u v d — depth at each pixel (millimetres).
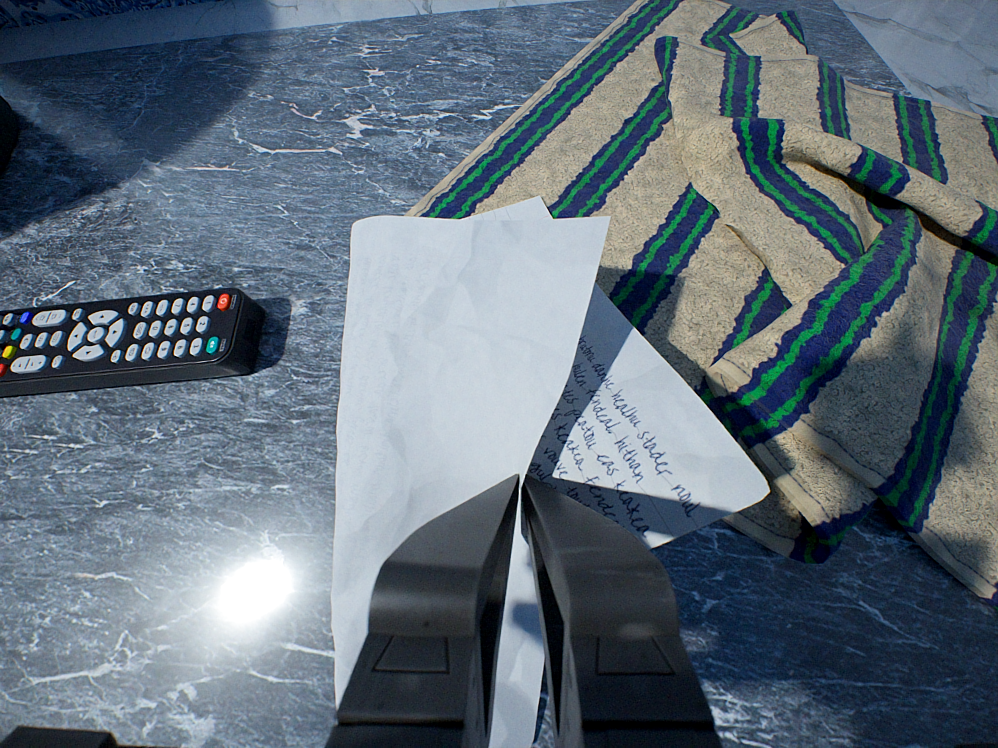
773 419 173
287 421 190
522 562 145
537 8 335
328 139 274
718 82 266
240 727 142
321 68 310
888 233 191
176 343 186
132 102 302
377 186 253
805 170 225
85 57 333
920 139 249
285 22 347
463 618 61
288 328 211
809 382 166
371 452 154
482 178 247
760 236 205
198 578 163
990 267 207
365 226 182
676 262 215
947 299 199
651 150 252
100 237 244
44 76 324
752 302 203
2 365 183
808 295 178
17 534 172
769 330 177
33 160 279
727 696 141
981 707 136
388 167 260
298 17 350
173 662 151
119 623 157
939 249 213
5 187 268
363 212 244
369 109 286
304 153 269
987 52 298
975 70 289
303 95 296
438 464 154
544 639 92
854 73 286
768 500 164
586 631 61
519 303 146
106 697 147
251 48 327
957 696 138
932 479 158
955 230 196
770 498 164
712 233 223
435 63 307
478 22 329
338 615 139
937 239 216
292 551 166
